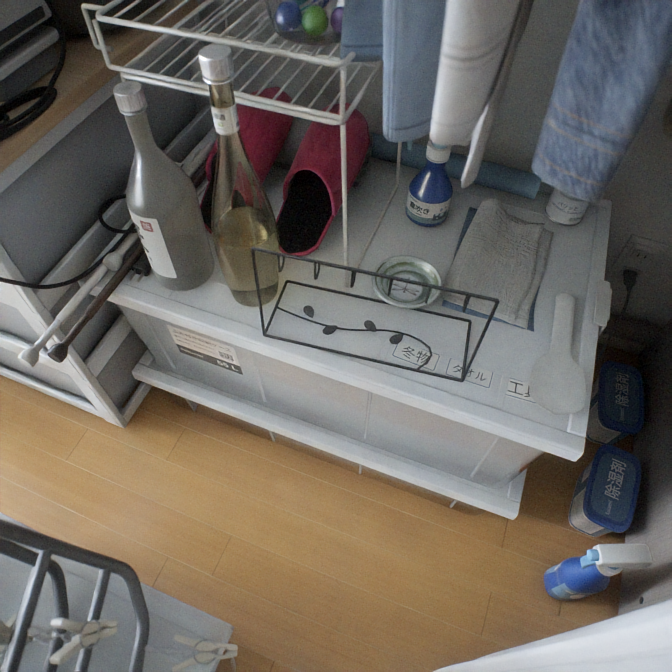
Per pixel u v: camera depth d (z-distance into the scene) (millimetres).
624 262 973
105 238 785
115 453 999
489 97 341
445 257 763
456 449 737
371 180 858
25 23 581
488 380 646
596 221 811
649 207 874
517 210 824
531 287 729
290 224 754
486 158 921
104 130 737
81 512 933
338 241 777
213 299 712
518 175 817
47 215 688
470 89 305
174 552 898
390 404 697
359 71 880
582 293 728
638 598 791
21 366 1019
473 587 873
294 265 749
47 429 1024
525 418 613
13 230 642
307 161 712
